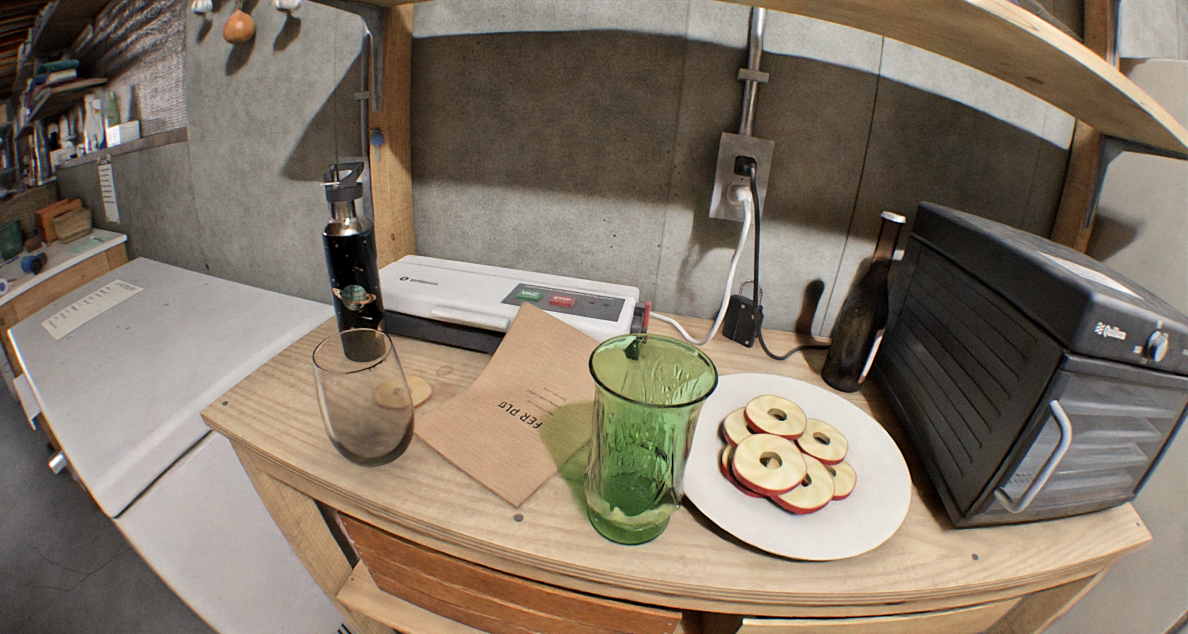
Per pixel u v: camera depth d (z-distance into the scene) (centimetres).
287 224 76.0
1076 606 28.7
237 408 36.0
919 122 49.2
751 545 30.1
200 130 70.9
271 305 67.1
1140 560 20.3
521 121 60.3
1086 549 22.3
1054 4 33.9
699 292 66.2
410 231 68.9
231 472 46.4
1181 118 19.8
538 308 47.7
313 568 48.5
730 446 39.2
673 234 63.3
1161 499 20.7
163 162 77.4
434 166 65.5
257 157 70.9
